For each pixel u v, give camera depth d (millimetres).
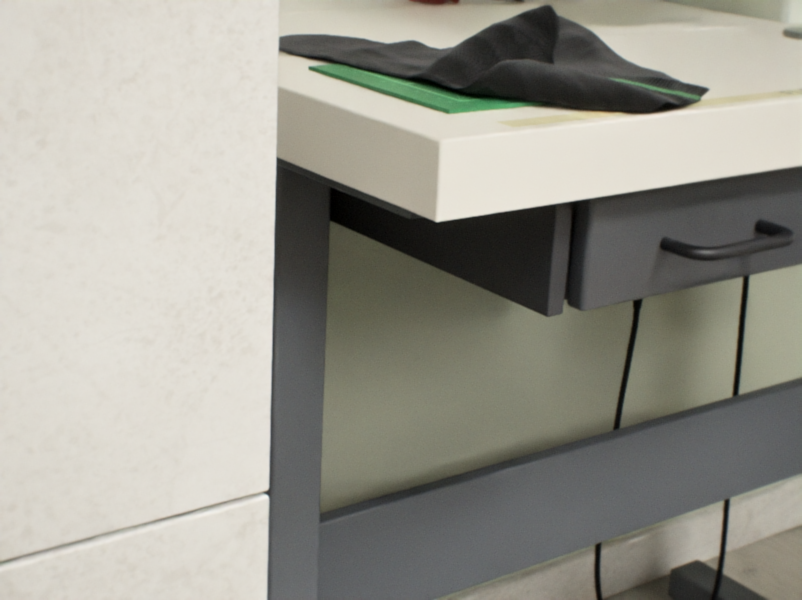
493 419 1585
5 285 543
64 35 528
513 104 753
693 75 878
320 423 969
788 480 1958
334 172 751
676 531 1822
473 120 720
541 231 786
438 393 1525
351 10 1081
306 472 974
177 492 618
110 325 575
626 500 1282
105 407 584
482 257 831
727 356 1800
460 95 767
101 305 570
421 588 1159
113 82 545
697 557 1865
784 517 1957
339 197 941
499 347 1559
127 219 565
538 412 1625
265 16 576
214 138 578
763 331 1829
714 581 1729
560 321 1603
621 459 1262
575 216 786
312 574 1004
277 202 899
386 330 1457
